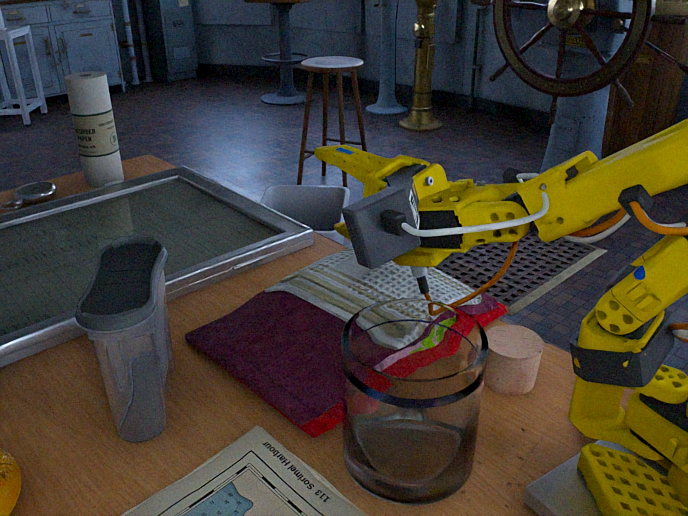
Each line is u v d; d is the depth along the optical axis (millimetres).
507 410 463
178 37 6066
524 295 2500
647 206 298
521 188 351
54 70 5324
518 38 4604
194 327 565
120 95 5731
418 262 435
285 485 393
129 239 478
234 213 778
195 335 539
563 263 2758
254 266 663
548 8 2883
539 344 474
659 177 292
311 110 5143
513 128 4636
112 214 780
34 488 399
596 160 363
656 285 309
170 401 475
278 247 676
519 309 2423
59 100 5487
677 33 3307
